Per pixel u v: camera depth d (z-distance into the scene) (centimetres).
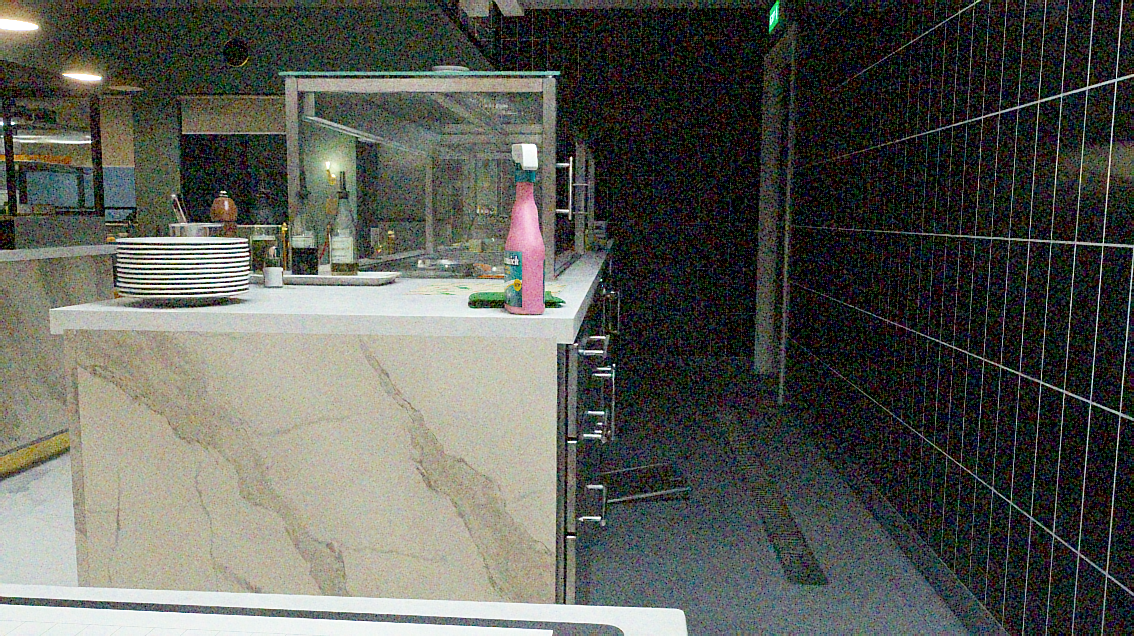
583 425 163.8
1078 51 176.8
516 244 137.7
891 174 300.8
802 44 459.7
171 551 144.0
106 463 142.9
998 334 212.5
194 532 143.3
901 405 285.9
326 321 137.9
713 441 418.3
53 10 964.3
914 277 275.1
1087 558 170.3
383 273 204.1
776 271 589.9
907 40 286.0
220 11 953.0
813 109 429.6
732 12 579.3
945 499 245.6
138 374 140.8
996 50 216.4
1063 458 180.1
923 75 269.8
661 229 598.5
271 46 953.9
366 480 140.5
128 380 141.0
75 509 144.2
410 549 141.3
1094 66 170.7
